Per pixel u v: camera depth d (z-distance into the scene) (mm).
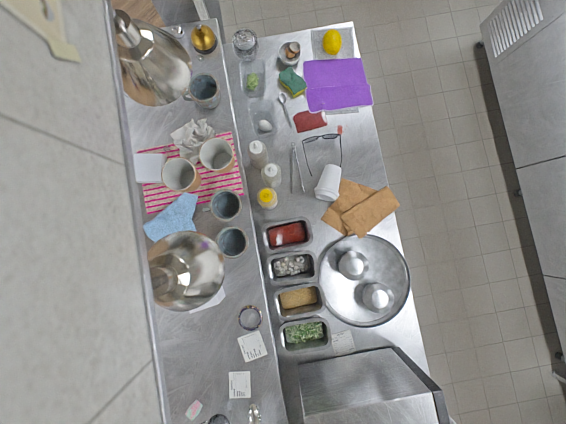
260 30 2009
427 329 1836
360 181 1059
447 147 1934
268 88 1090
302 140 1019
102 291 215
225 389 857
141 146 920
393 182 1916
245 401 854
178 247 462
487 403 1797
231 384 858
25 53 183
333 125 1077
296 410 993
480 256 1873
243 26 2012
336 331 1015
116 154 271
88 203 218
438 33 2001
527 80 1590
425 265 1870
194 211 902
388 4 2021
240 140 1074
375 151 1068
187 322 874
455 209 1899
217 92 862
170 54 504
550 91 1477
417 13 2014
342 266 972
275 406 853
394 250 1030
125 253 255
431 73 1977
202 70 940
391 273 1028
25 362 146
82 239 204
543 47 1471
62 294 177
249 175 1062
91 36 265
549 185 1574
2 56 166
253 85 1066
